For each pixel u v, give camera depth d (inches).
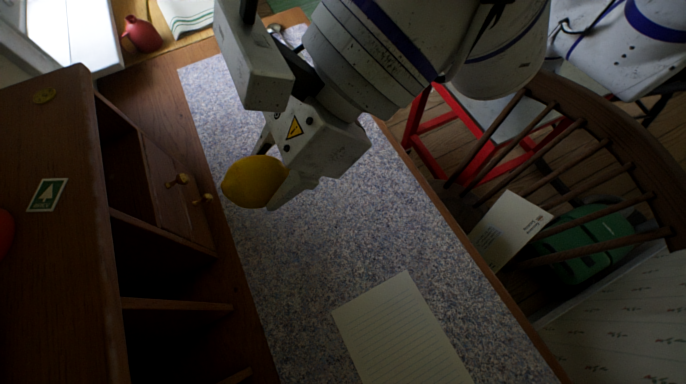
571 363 26.31
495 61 8.97
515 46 8.49
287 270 19.05
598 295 37.96
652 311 27.34
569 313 37.42
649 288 32.13
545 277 41.29
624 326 27.46
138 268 15.52
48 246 9.25
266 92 5.79
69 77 12.75
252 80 5.44
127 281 16.18
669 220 17.47
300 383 16.22
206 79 27.41
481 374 15.95
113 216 11.14
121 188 14.97
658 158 17.80
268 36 6.55
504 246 27.84
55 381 7.55
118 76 28.32
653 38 19.88
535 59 10.20
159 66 28.64
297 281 18.70
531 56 9.71
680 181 16.88
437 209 20.37
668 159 17.46
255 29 6.50
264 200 10.35
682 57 20.16
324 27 6.85
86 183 10.23
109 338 7.96
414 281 18.31
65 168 10.57
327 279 18.65
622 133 19.34
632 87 22.66
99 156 11.22
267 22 30.80
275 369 16.63
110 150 16.11
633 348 23.59
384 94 7.23
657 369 20.00
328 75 7.10
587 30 23.05
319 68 7.86
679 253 36.88
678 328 22.96
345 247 19.52
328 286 18.46
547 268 44.50
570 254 22.79
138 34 28.45
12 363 7.80
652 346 22.57
